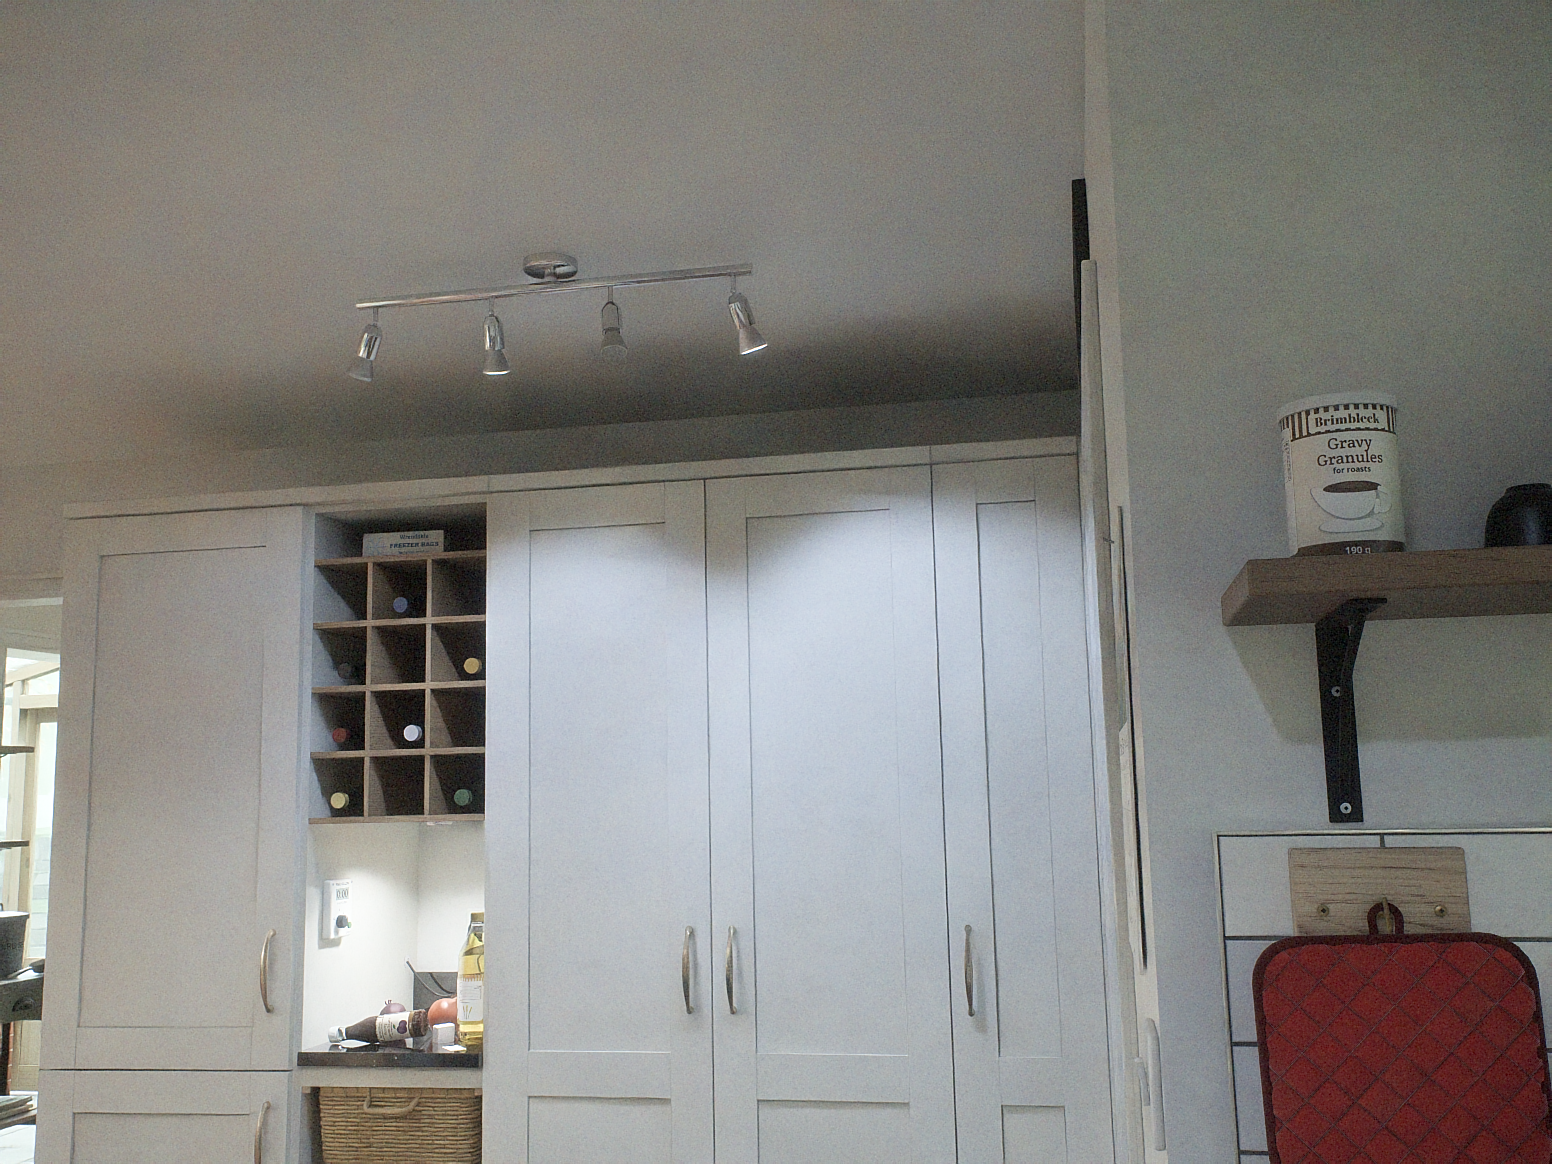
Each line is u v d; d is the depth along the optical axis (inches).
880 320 120.19
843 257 105.91
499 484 127.95
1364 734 44.34
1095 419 71.95
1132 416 46.92
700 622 123.25
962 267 108.49
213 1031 127.25
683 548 124.37
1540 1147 40.62
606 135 85.72
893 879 117.65
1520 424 44.59
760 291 112.65
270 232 99.27
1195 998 44.34
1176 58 48.12
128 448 157.82
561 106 82.06
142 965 129.68
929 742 118.17
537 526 127.26
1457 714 43.90
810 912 118.63
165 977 129.10
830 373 135.01
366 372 108.37
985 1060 114.21
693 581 123.83
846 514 122.23
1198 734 45.28
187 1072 127.24
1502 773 43.45
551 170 90.31
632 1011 120.50
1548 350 44.70
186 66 77.05
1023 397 143.38
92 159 87.83
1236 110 47.51
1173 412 46.68
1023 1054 113.99
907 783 118.10
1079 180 86.95
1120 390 49.75
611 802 123.11
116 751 132.85
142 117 82.62
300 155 87.66
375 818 127.64
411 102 81.29
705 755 121.71
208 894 129.30
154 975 129.33
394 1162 124.22
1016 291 113.99
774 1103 117.29
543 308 115.51
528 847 123.76
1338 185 46.56
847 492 122.15
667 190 93.60
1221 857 44.33
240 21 72.75
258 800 129.50
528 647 126.01
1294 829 44.39
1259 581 38.27
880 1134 115.36
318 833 130.50
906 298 114.99
